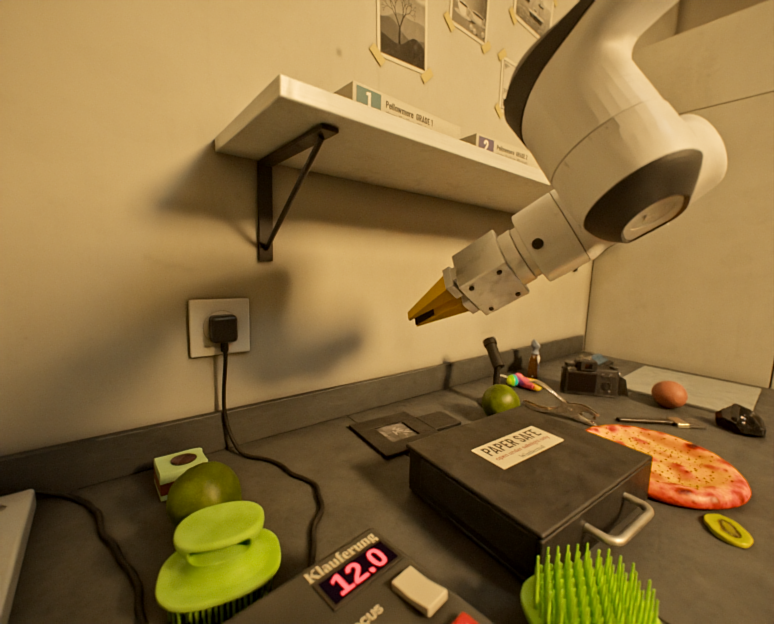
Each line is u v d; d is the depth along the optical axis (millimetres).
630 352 1261
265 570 304
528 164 655
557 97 287
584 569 297
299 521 411
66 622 290
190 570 290
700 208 1093
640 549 387
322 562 275
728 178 1042
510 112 331
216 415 547
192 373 534
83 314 448
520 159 639
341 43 617
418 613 237
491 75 866
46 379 434
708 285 1089
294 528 400
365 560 277
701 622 308
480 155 518
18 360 417
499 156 545
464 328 919
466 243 884
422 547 380
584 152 277
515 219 400
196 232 515
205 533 292
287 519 414
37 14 393
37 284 419
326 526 405
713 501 451
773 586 347
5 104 386
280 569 346
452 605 244
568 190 299
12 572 307
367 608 240
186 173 498
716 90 1051
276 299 600
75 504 426
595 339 1348
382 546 291
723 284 1063
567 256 375
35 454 424
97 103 432
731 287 1050
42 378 431
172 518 356
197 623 280
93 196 440
